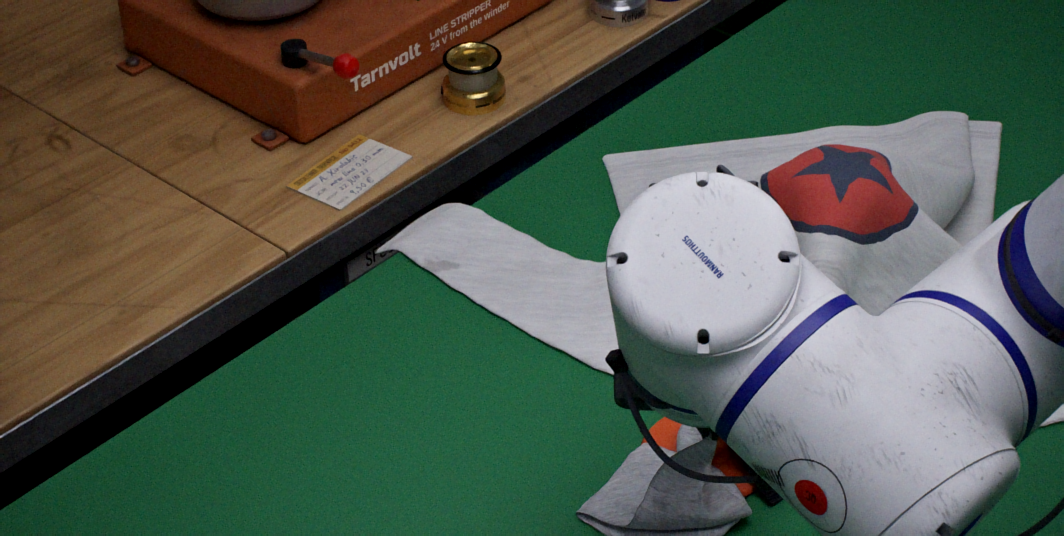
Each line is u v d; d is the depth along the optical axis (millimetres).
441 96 1905
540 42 1968
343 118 1872
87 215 1788
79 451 2287
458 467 1520
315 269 1766
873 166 1534
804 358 1124
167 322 1673
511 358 1611
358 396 1585
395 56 1890
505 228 1731
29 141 1878
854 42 1934
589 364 1598
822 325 1134
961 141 1768
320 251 1762
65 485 1523
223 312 1706
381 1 1919
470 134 1857
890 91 1870
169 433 1562
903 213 1529
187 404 1586
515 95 1902
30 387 1619
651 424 1547
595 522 1469
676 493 1455
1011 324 1162
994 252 1177
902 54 1915
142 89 1935
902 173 1594
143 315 1681
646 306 1132
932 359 1138
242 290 1712
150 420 1574
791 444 1125
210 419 1572
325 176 1814
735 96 1874
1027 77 1877
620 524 1456
